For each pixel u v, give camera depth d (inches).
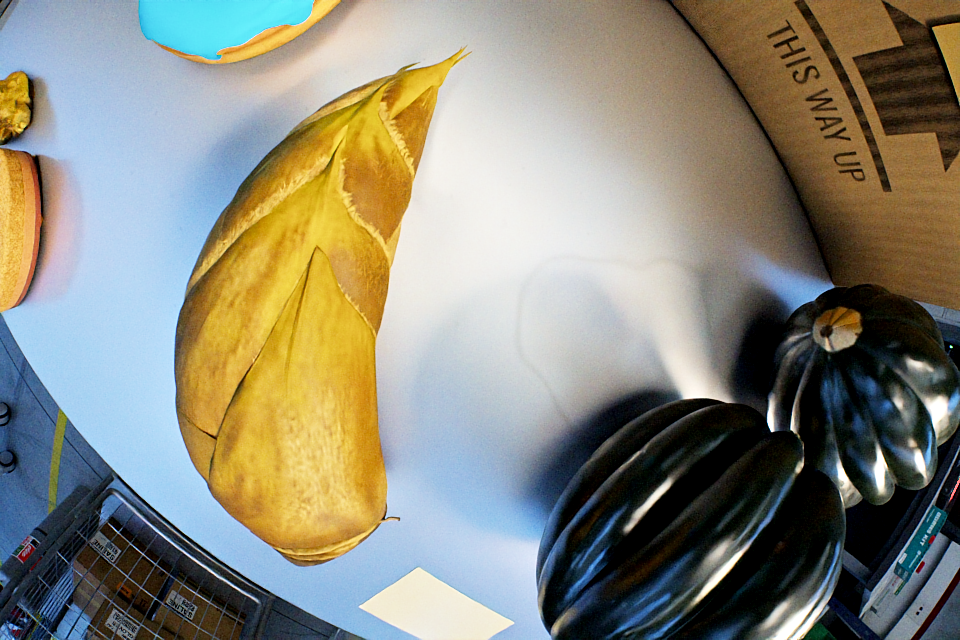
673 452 3.86
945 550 29.09
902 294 5.21
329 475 3.13
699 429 3.95
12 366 17.22
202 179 3.30
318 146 2.53
